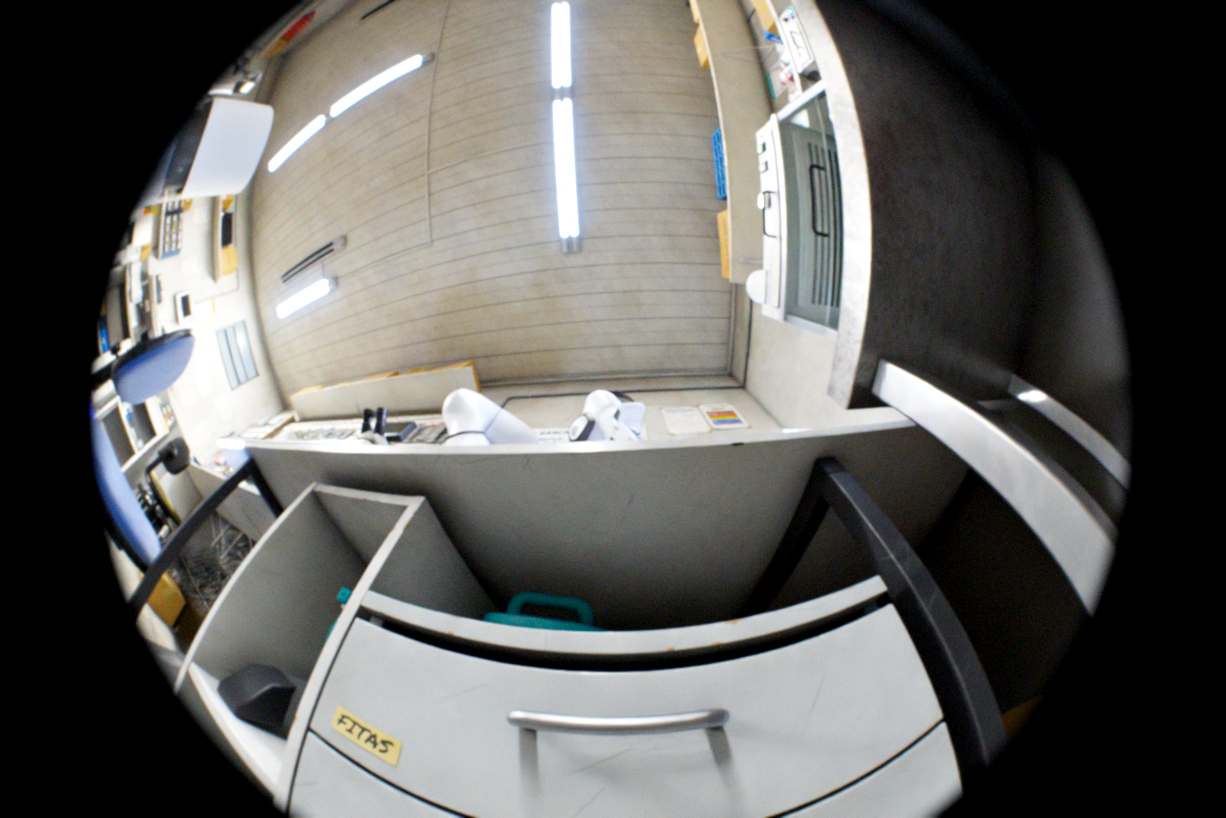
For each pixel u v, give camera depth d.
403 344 2.063
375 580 0.175
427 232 1.654
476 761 0.063
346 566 0.304
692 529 0.334
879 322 0.193
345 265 1.681
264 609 0.125
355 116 0.949
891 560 0.150
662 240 1.747
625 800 0.050
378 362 2.128
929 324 0.186
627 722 0.076
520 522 0.330
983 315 0.164
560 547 0.351
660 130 1.350
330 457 0.297
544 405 1.832
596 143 1.411
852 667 0.090
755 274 0.785
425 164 1.370
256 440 0.835
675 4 0.615
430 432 1.515
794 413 1.291
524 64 1.009
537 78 1.097
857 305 0.200
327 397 1.798
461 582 0.316
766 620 0.137
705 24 0.502
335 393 1.782
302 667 0.135
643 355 2.135
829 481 0.256
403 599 0.203
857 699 0.070
